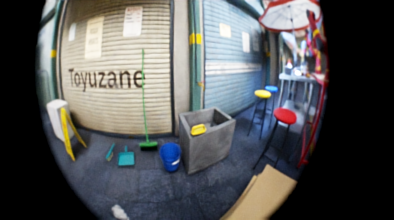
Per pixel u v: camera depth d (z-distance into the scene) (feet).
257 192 0.302
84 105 3.033
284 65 11.877
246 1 5.105
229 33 5.513
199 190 1.767
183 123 3.072
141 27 3.980
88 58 3.136
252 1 5.390
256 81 6.918
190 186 1.947
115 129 3.738
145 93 4.224
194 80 4.143
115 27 3.599
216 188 1.713
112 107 3.708
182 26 4.386
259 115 5.160
